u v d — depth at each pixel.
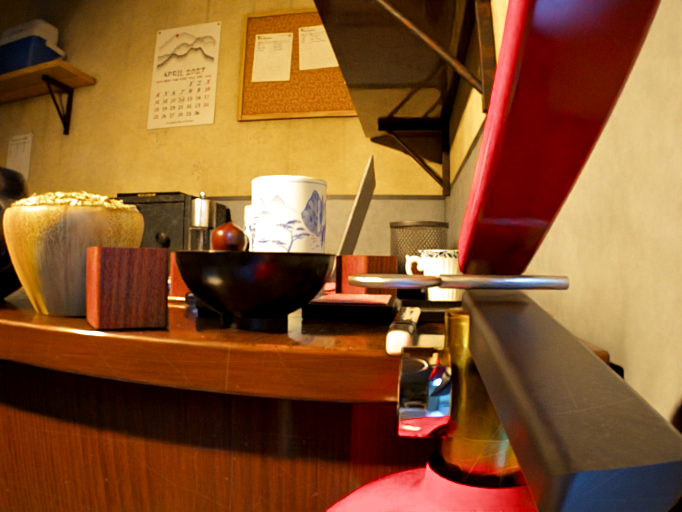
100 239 0.329
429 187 1.697
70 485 0.310
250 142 1.807
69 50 1.969
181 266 0.305
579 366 0.078
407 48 0.938
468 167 0.995
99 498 0.306
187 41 1.861
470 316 0.130
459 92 1.131
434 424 0.133
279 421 0.284
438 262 0.530
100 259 0.281
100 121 1.923
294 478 0.282
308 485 0.281
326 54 1.751
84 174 1.930
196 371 0.267
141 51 1.899
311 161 1.767
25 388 0.318
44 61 1.811
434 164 1.695
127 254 0.290
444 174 1.476
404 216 1.709
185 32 1.864
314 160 1.765
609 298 0.264
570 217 0.342
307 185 0.496
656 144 0.199
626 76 0.070
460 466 0.132
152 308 0.299
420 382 0.134
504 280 0.129
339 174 1.750
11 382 0.320
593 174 0.291
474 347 0.119
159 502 0.297
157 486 0.298
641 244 0.221
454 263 0.527
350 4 0.765
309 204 0.498
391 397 0.249
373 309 0.371
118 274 0.287
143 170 1.880
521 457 0.062
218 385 0.265
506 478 0.125
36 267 0.315
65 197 0.331
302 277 0.300
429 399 0.132
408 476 0.168
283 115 1.767
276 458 0.284
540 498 0.051
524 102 0.080
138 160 1.885
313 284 0.312
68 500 0.311
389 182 1.720
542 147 0.091
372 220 1.727
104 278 0.282
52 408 0.313
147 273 0.298
